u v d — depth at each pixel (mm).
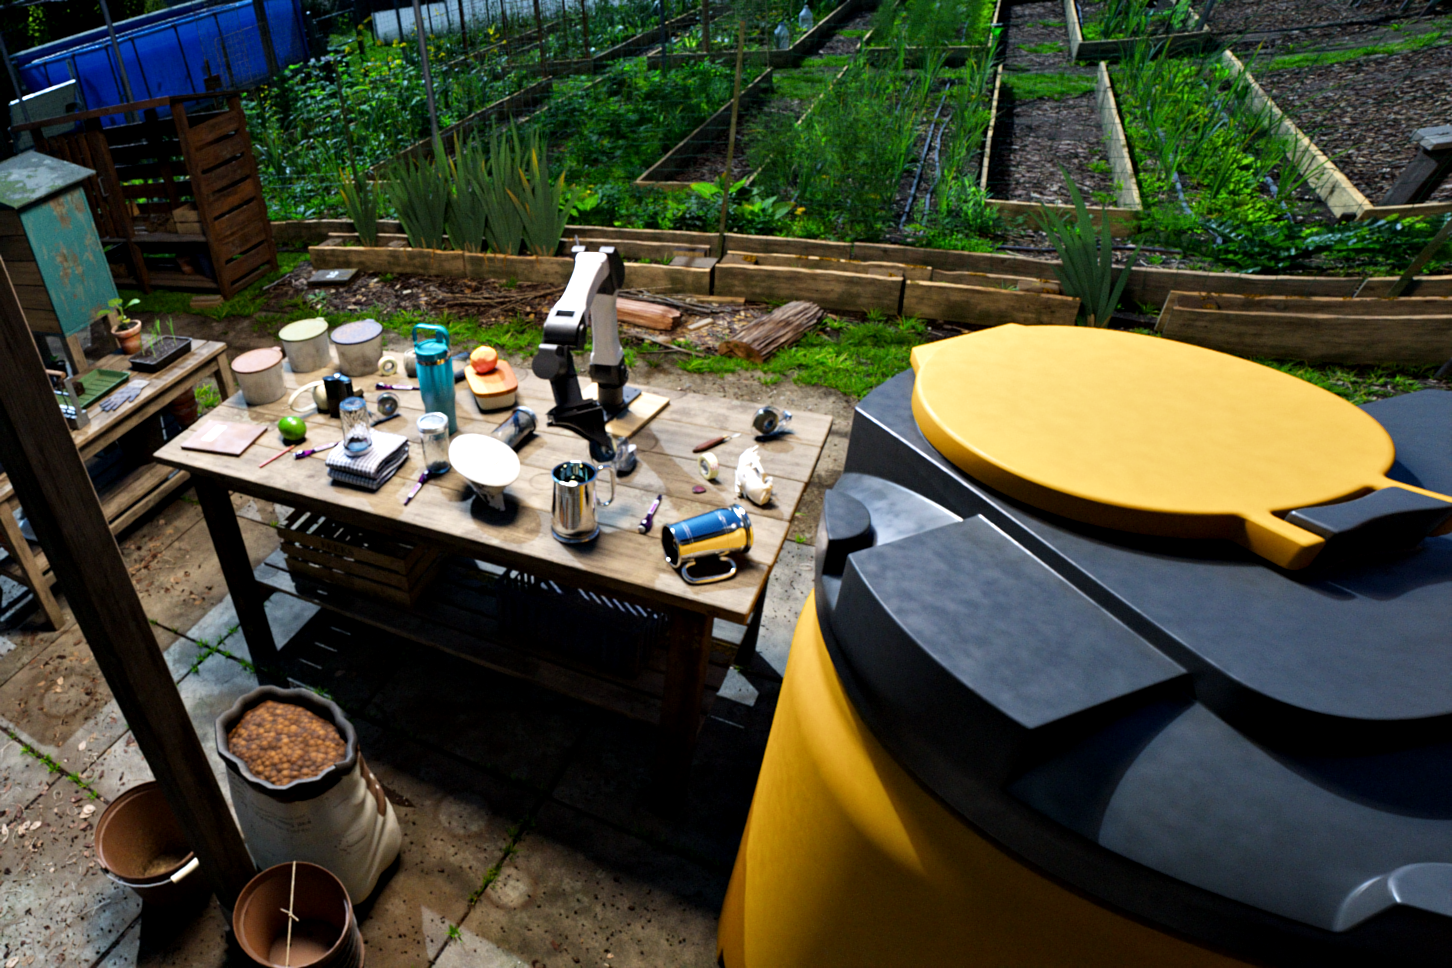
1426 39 4952
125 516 3273
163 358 3308
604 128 6322
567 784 2098
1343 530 662
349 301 5129
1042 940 760
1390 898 525
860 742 975
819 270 3680
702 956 1656
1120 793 663
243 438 2344
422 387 2059
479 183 4654
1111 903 703
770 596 2419
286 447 2272
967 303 3308
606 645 2013
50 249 3579
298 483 2110
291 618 2889
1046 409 931
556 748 2196
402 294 5028
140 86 10788
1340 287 2652
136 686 1397
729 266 3937
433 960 1820
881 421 1071
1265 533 702
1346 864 565
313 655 2717
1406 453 778
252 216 5588
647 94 6934
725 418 1898
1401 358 2439
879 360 3259
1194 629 681
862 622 903
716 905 1737
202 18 11224
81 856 2282
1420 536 676
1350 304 2542
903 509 1015
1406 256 2806
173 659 2862
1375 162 3691
